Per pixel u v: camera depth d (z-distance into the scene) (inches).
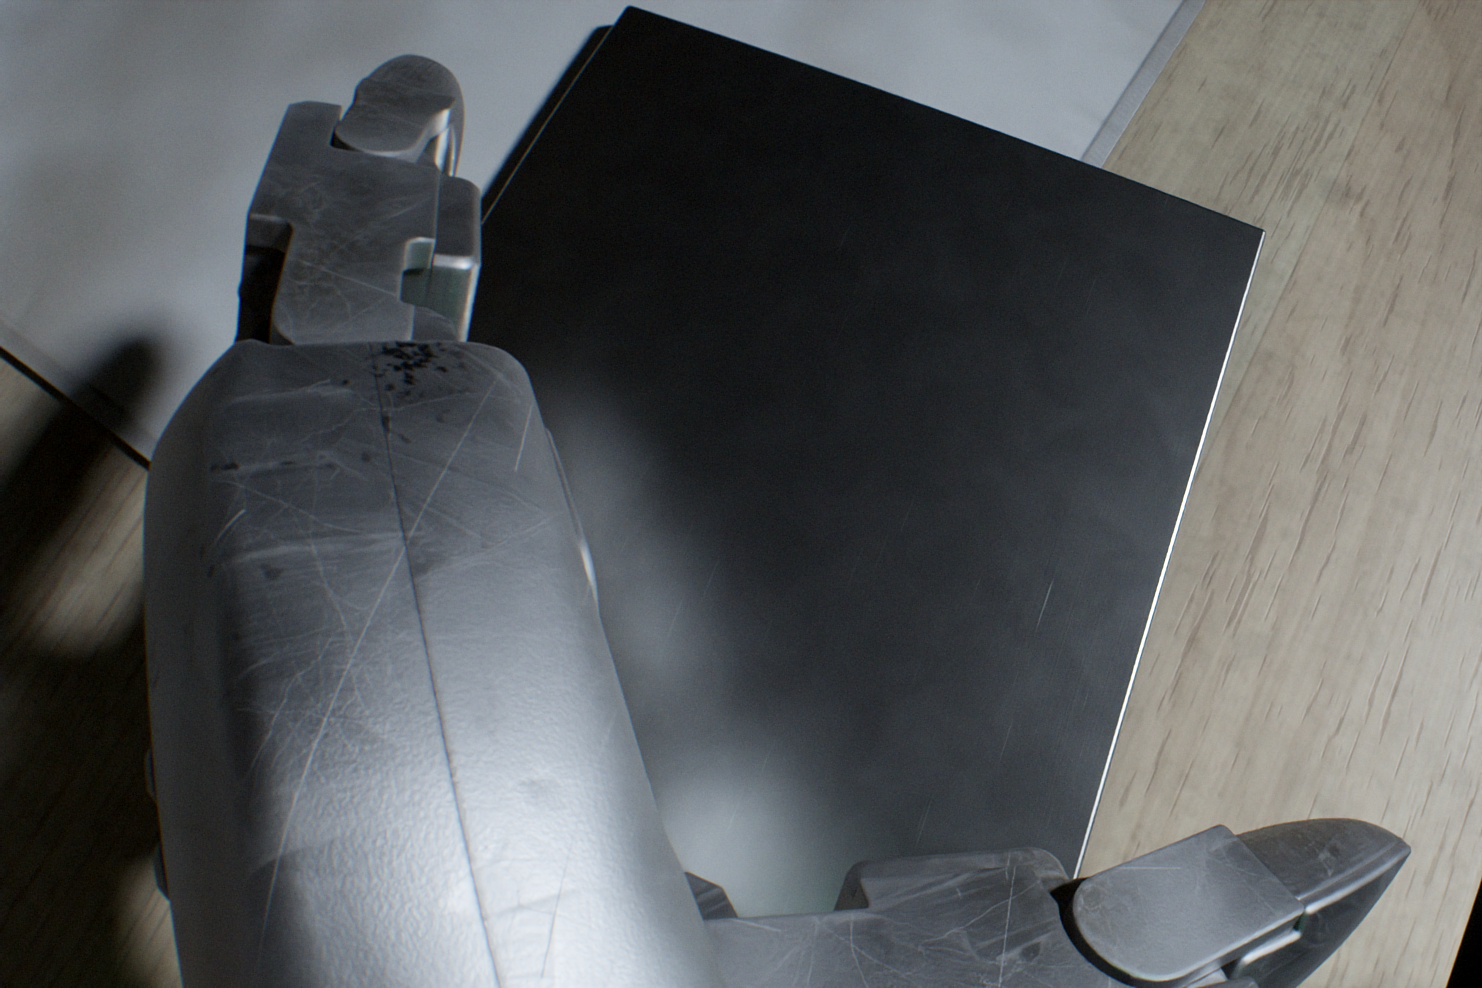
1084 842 8.15
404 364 3.60
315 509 2.96
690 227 9.07
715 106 9.55
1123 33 11.39
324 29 9.03
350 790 2.55
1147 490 9.31
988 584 8.68
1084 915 4.64
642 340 8.62
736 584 8.15
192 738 2.50
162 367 7.54
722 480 8.40
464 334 4.86
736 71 9.73
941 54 10.72
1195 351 9.90
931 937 4.22
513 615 3.18
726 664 7.92
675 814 7.43
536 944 2.70
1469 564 10.28
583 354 8.44
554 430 8.16
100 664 6.68
